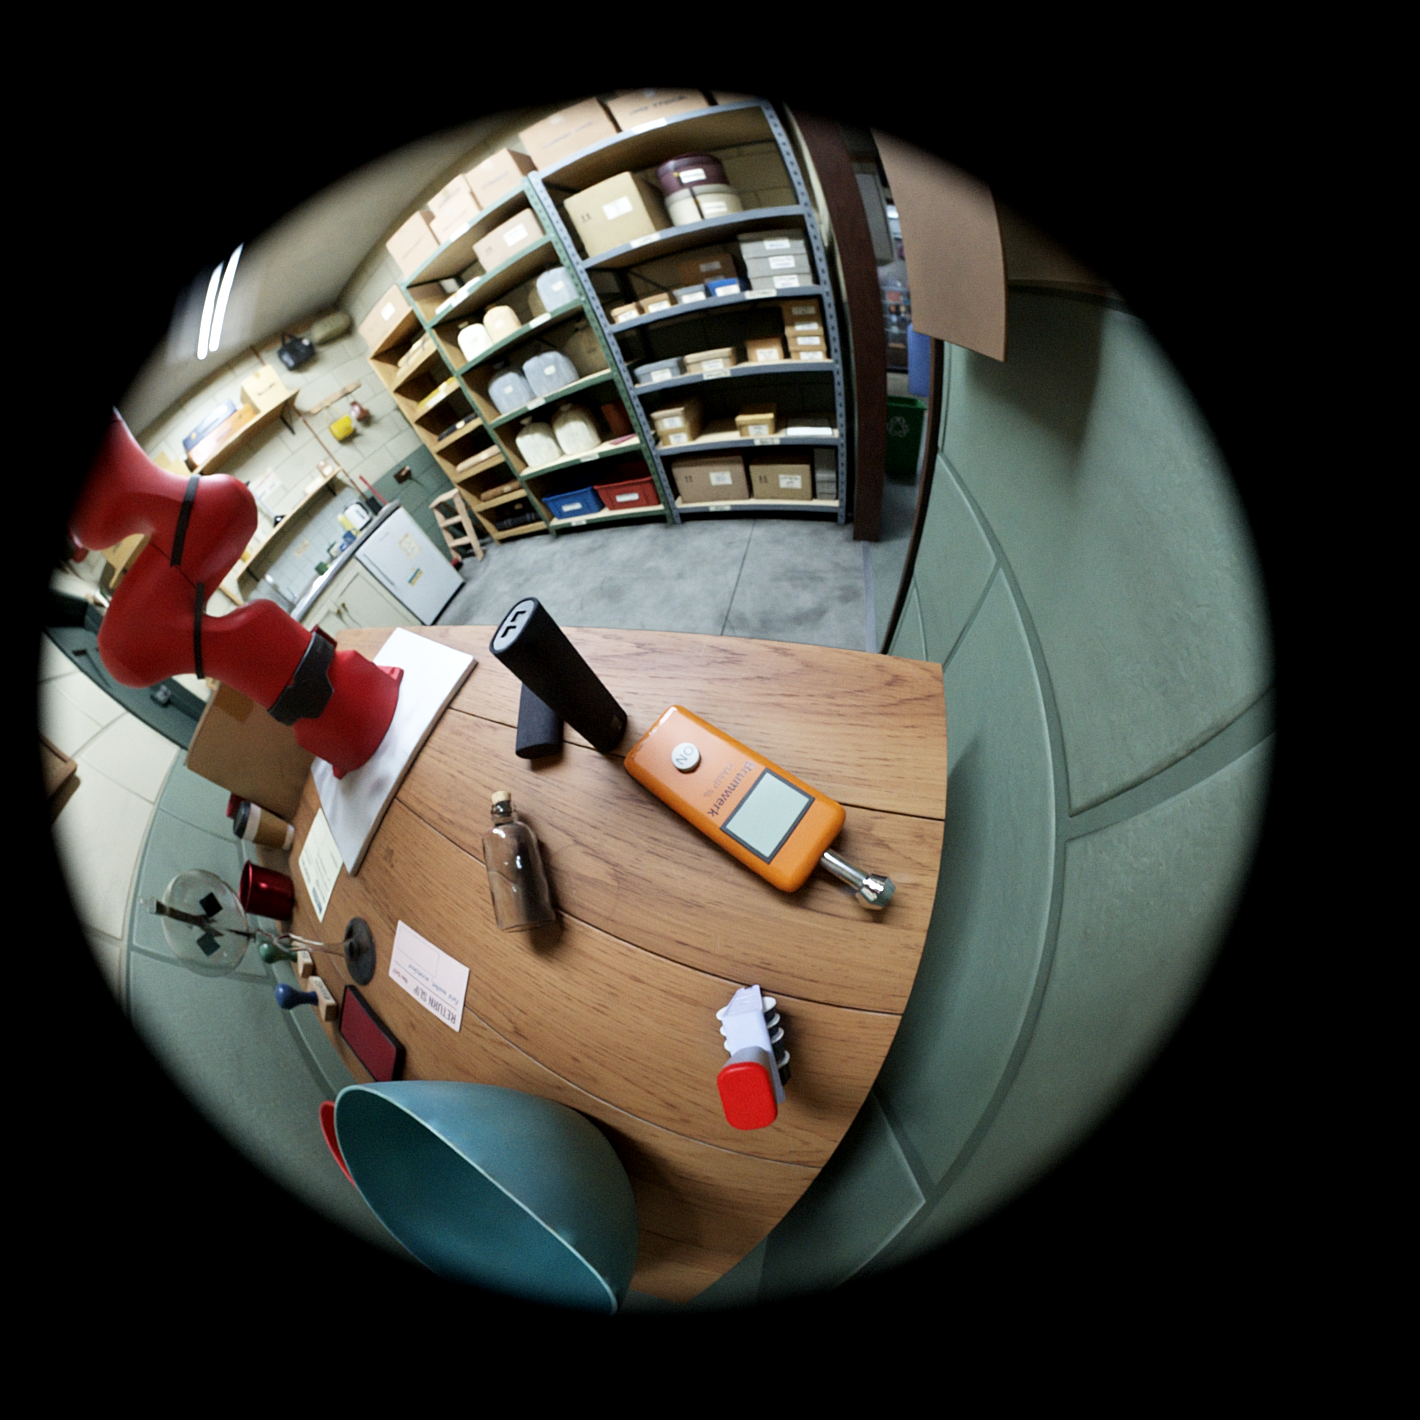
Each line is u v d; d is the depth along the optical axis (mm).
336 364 1087
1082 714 96
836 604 1300
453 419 1849
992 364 107
